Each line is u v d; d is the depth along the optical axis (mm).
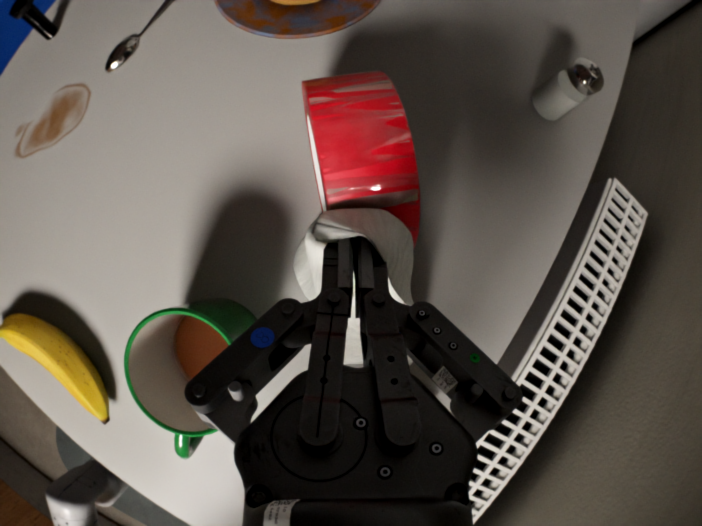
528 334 351
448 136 315
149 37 298
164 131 300
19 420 965
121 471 293
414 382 134
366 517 79
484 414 132
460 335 147
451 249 314
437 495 105
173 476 297
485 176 317
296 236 306
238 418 127
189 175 301
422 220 313
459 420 136
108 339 295
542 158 322
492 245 317
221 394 127
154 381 235
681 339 247
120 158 297
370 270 170
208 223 302
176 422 215
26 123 288
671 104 392
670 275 298
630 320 332
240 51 304
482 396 134
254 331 144
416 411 118
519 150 320
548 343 330
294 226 306
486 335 316
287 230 306
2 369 964
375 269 176
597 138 327
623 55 334
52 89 290
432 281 313
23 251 288
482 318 316
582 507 245
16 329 254
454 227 315
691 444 177
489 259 317
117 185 296
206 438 300
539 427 330
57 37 290
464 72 318
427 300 313
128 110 297
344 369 138
